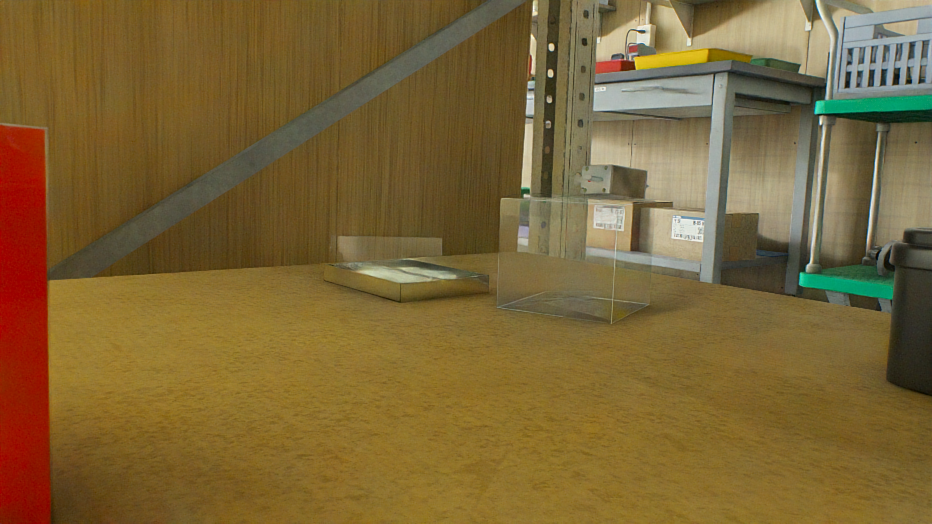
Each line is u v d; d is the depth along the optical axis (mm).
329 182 1243
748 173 3056
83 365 494
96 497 302
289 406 420
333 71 1215
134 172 1051
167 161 1077
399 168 1324
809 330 674
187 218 1108
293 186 1204
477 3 1371
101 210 1033
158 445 358
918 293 480
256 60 1134
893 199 2616
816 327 688
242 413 406
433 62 1332
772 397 466
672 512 304
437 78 1343
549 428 398
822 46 2784
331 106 1102
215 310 682
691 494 322
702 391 474
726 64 2339
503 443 374
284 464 340
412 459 350
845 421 424
